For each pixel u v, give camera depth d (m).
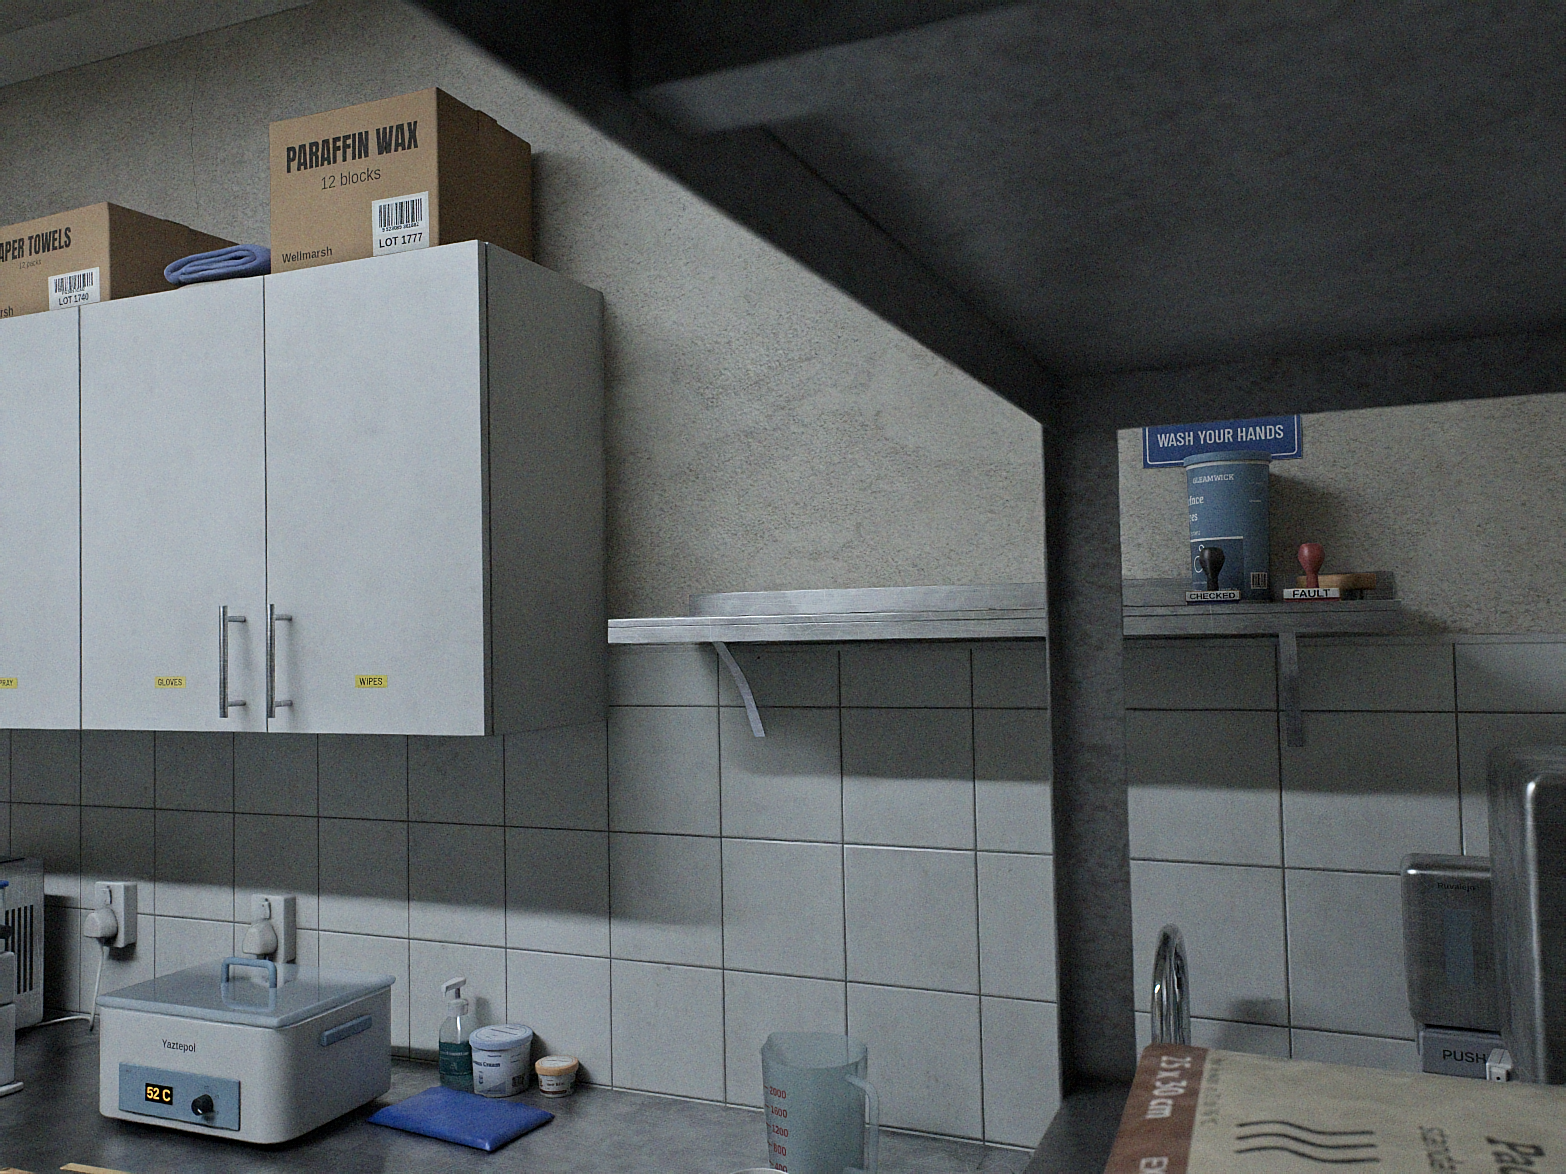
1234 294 0.580
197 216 2.469
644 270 2.066
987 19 0.269
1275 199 0.451
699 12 0.295
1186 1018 1.629
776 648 1.951
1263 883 1.665
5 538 2.177
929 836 1.848
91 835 2.542
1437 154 0.412
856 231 0.449
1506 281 0.569
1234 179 0.430
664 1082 2.013
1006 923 1.799
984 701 1.819
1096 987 0.756
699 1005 1.991
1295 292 0.579
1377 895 1.611
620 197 2.088
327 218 1.978
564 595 1.963
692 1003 1.996
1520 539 1.561
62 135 2.625
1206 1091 0.607
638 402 2.066
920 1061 1.846
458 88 2.225
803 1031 1.920
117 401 2.077
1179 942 1.588
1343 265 0.537
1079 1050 0.759
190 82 2.483
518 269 1.880
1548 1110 0.573
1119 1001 0.750
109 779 2.525
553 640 1.932
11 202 2.683
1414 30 0.325
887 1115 1.864
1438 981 1.503
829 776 1.912
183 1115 1.882
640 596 2.056
